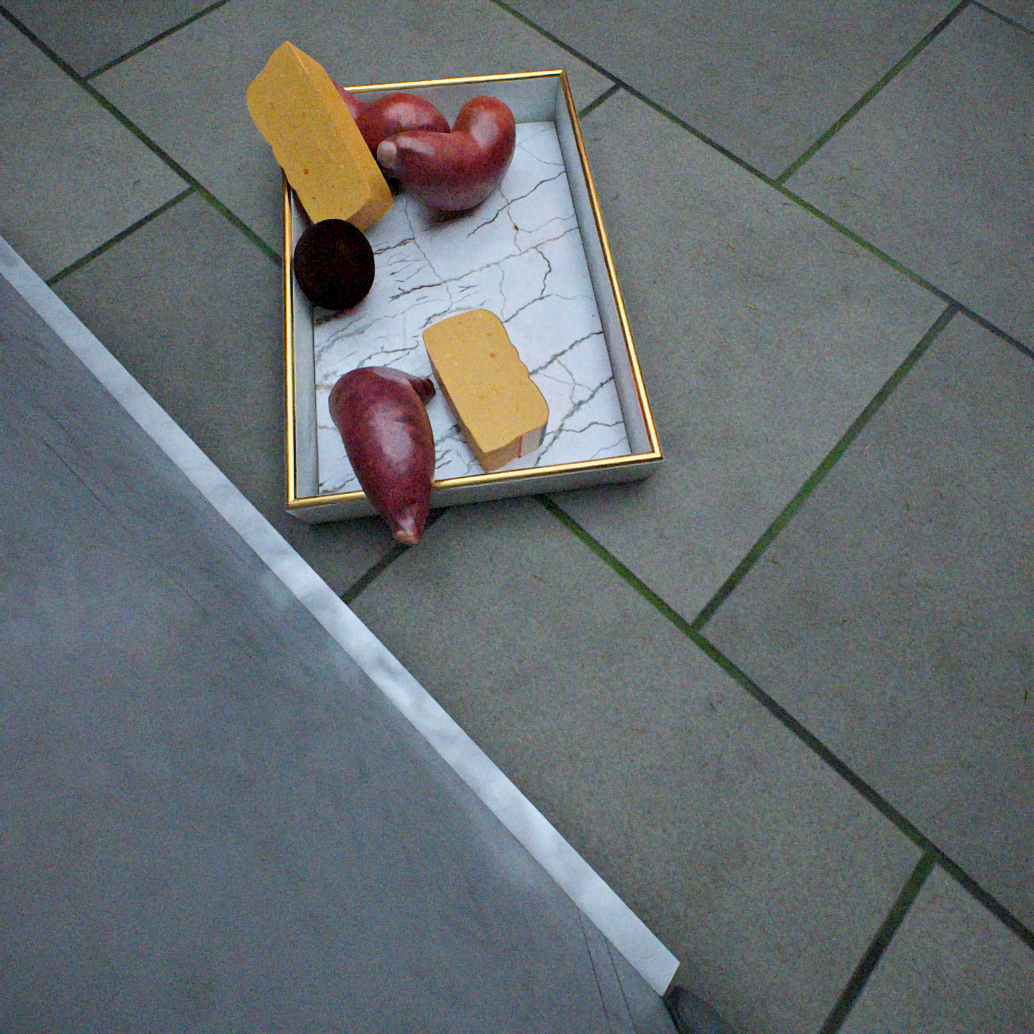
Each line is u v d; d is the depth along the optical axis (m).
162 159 0.497
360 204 0.412
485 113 0.427
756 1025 0.303
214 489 0.394
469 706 0.353
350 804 0.189
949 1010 0.307
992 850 0.333
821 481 0.409
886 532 0.397
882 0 0.593
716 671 0.363
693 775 0.342
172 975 0.091
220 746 0.155
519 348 0.435
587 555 0.387
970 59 0.565
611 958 0.282
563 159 0.501
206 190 0.487
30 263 0.457
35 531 0.168
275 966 0.109
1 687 0.111
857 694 0.360
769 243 0.481
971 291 0.469
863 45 0.568
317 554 0.383
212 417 0.415
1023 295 0.468
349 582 0.377
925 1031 0.303
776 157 0.514
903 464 0.415
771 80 0.548
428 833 0.222
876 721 0.355
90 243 0.465
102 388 0.395
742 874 0.326
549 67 0.547
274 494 0.396
